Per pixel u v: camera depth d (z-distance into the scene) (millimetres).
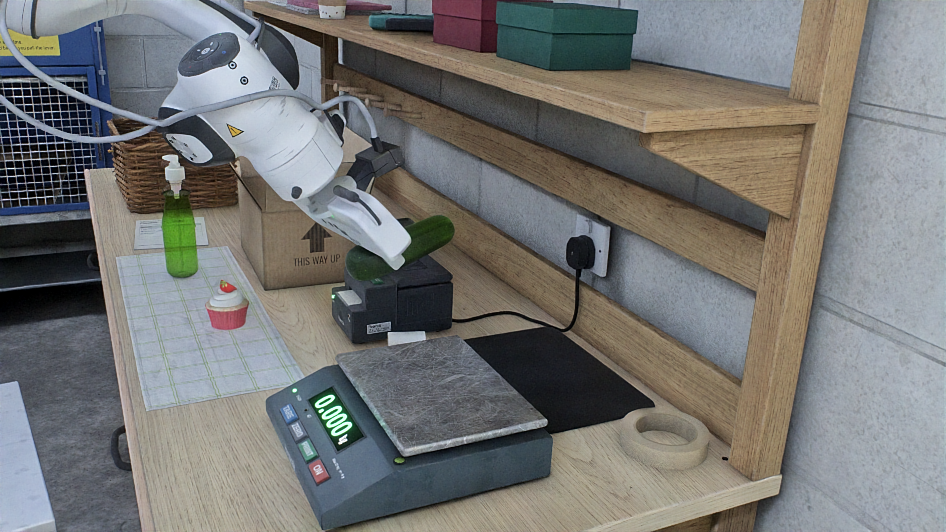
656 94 892
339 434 994
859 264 934
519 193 1634
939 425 866
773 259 954
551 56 1053
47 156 3346
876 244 911
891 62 871
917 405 887
